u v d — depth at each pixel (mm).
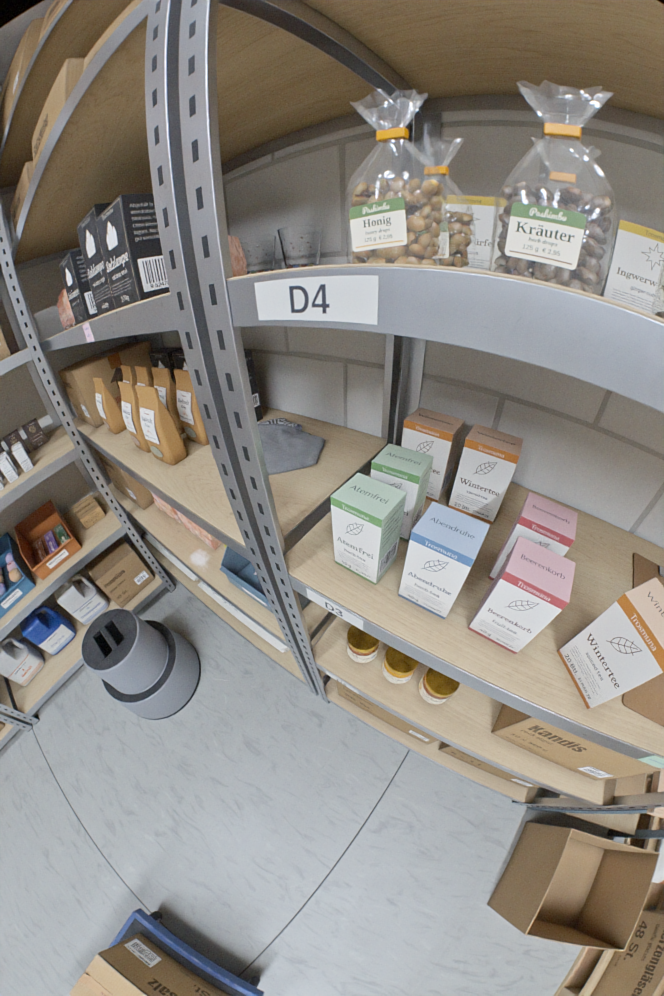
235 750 941
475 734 584
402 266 125
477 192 309
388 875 626
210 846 668
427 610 400
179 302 217
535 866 494
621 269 207
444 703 645
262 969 344
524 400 508
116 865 532
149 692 905
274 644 1119
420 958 385
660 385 89
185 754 906
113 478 1195
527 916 349
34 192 202
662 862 341
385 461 424
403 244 163
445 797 817
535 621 294
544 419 505
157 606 1393
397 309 140
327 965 376
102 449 795
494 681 324
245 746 956
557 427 498
